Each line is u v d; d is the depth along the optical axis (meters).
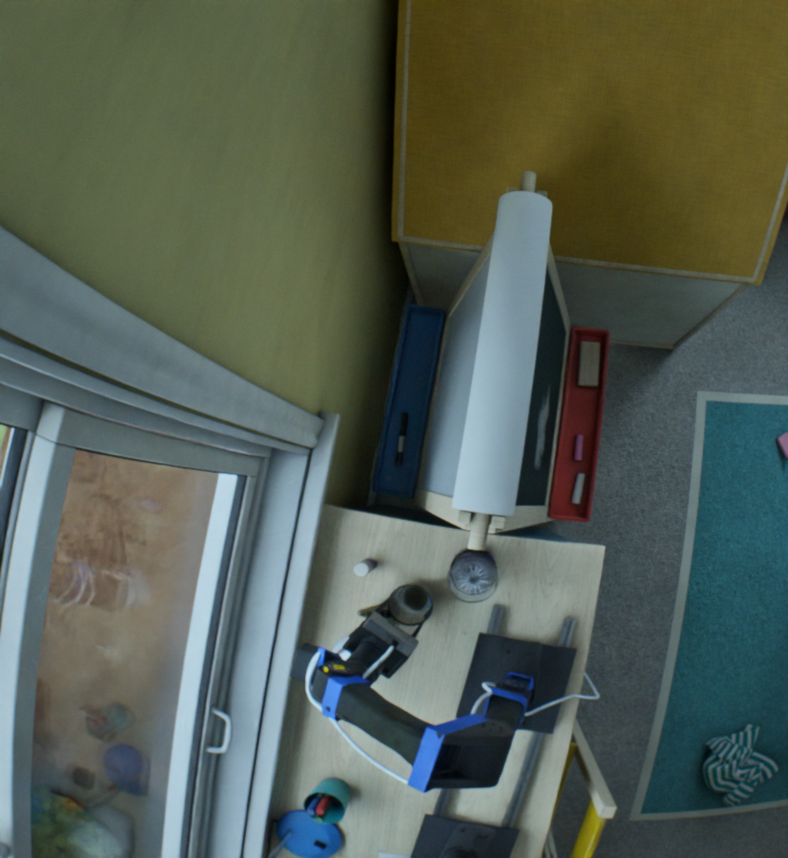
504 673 0.907
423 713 0.901
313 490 1.054
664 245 1.308
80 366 0.428
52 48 0.364
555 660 0.921
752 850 1.046
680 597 1.549
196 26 0.555
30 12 0.335
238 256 0.720
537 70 1.195
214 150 0.631
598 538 1.664
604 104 1.199
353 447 1.448
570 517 1.311
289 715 0.898
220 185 0.654
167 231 0.553
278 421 0.879
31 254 0.349
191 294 0.611
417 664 0.951
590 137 1.232
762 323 1.936
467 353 1.107
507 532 1.305
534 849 0.732
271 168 0.792
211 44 0.590
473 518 0.720
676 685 1.410
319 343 1.091
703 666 1.430
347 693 0.665
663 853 1.100
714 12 1.089
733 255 1.292
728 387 1.848
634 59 1.154
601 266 1.355
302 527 1.022
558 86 1.201
